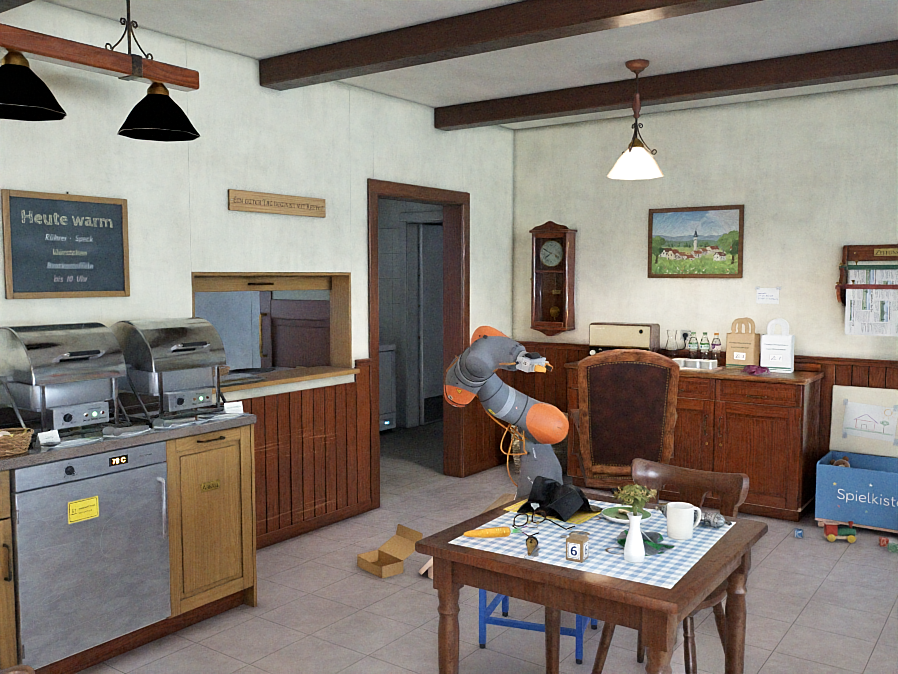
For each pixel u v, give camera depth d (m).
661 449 4.290
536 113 5.329
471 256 6.260
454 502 5.595
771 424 5.140
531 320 6.518
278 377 4.742
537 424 3.301
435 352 8.572
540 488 2.793
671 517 2.445
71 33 3.641
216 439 3.560
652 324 5.842
